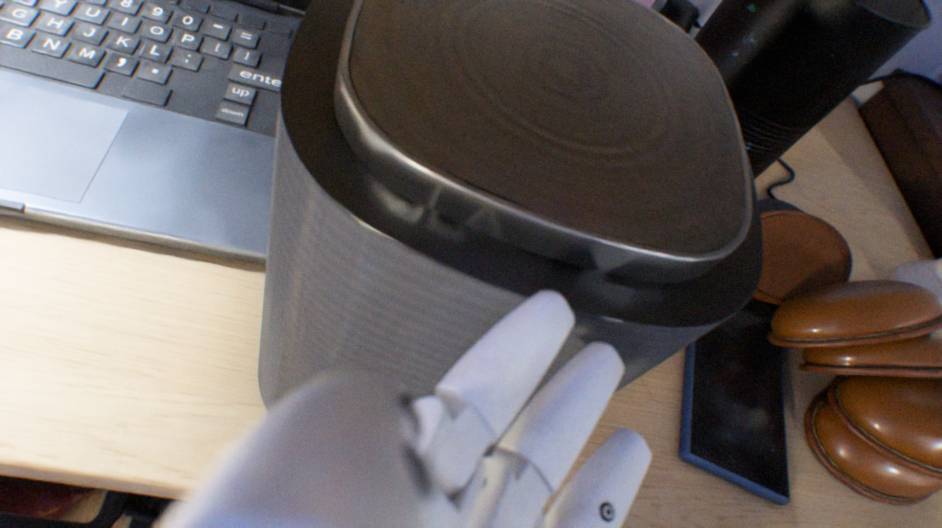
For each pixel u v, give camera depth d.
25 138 0.299
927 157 0.609
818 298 0.373
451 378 0.095
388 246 0.125
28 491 0.420
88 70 0.334
